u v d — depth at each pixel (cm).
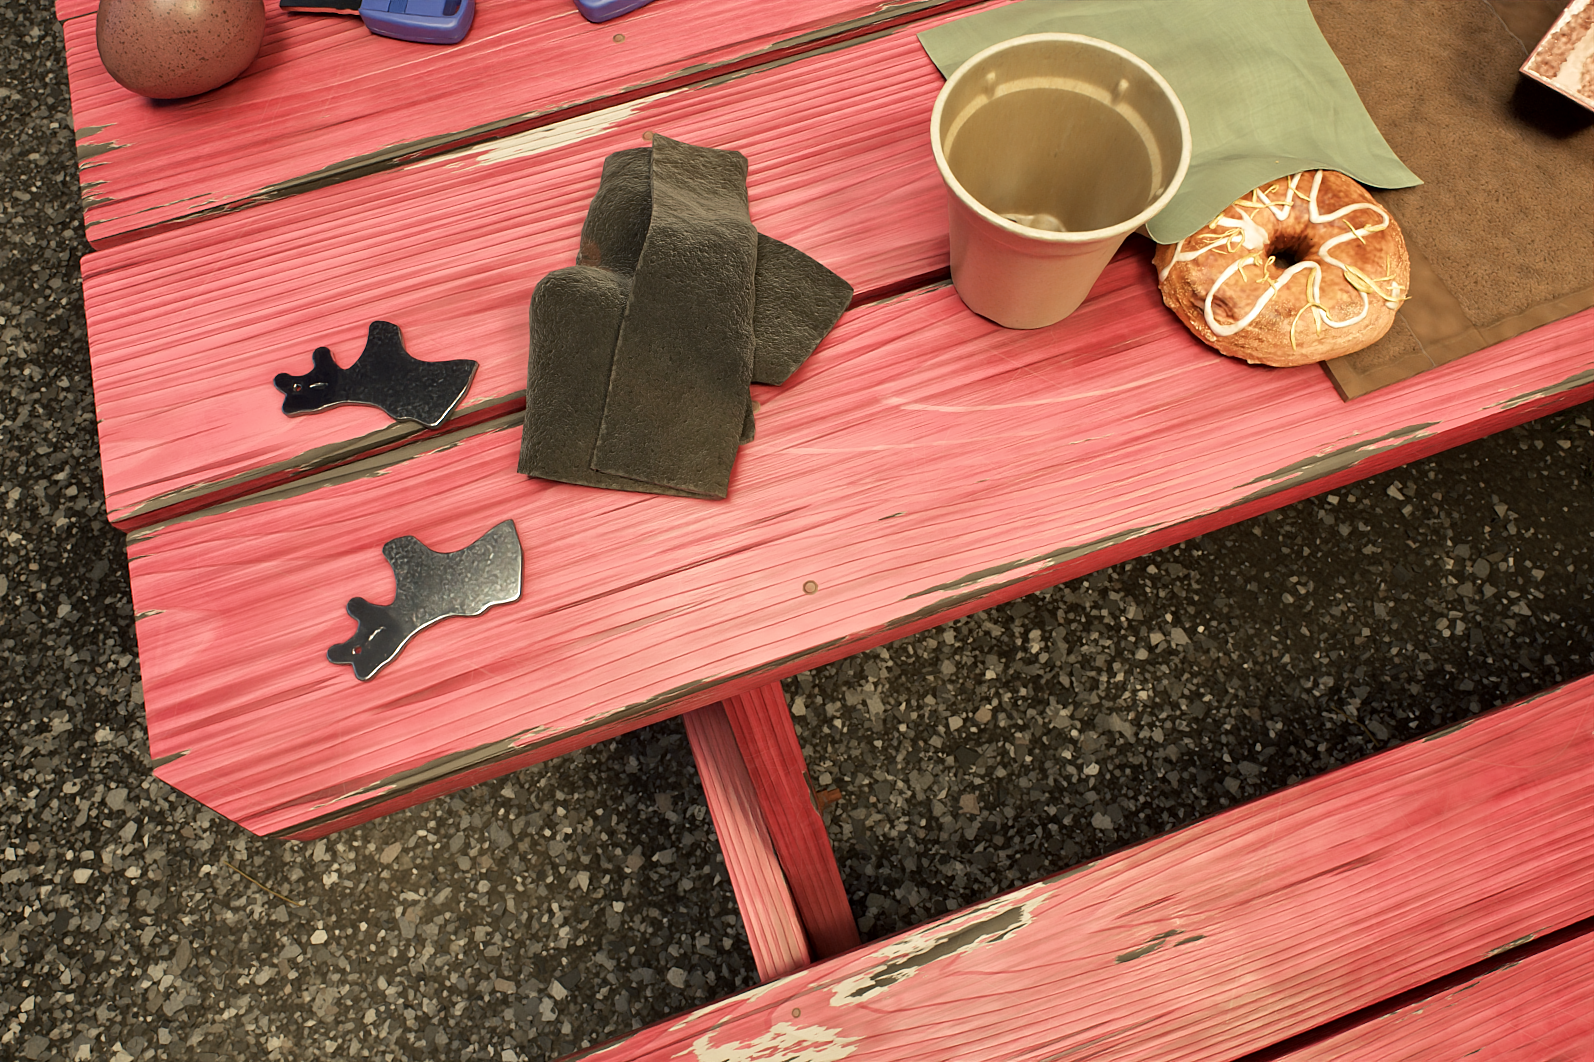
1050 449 41.0
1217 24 45.1
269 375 42.8
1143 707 107.9
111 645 112.0
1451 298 42.7
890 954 65.2
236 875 103.2
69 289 128.6
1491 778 68.4
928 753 106.5
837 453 41.1
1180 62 44.8
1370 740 106.3
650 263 39.3
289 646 38.7
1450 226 43.9
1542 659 109.0
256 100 48.0
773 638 38.5
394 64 48.6
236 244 45.2
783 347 41.6
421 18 47.8
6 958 100.7
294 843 104.5
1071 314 43.2
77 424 121.9
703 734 74.1
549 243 44.9
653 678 38.0
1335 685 108.4
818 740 107.2
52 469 119.8
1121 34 45.6
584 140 46.9
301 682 38.2
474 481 41.0
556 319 39.8
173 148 47.1
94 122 47.7
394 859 103.8
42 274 128.7
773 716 61.0
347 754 37.2
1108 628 111.0
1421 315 42.4
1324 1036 63.5
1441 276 43.1
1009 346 42.7
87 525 117.3
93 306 44.2
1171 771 105.4
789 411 41.8
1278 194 41.3
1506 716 69.8
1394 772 68.6
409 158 47.1
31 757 108.0
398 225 45.4
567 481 40.0
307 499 40.8
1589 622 110.3
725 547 39.8
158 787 106.3
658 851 103.6
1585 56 41.7
